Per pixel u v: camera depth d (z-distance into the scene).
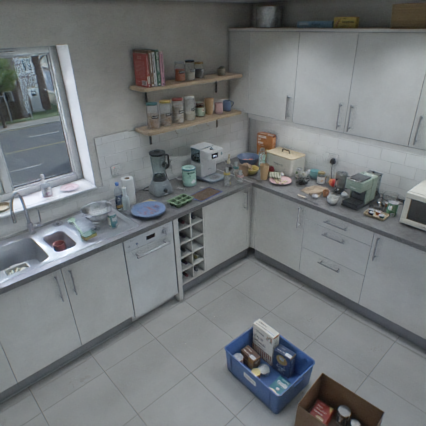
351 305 3.142
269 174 3.405
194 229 3.263
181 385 2.528
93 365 2.687
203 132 3.564
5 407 2.404
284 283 3.486
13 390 2.467
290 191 3.190
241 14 3.402
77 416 2.341
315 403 2.354
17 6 2.193
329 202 2.920
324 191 3.044
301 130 3.513
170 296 3.172
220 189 3.251
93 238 2.555
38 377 2.572
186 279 3.299
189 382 2.548
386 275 2.722
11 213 2.308
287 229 3.312
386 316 2.846
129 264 2.724
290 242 3.340
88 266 2.468
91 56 2.592
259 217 3.533
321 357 2.719
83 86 2.625
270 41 3.069
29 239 2.575
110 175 3.014
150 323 3.052
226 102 3.473
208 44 3.259
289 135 3.638
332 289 3.160
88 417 2.334
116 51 2.704
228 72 3.536
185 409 2.372
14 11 2.191
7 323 2.204
